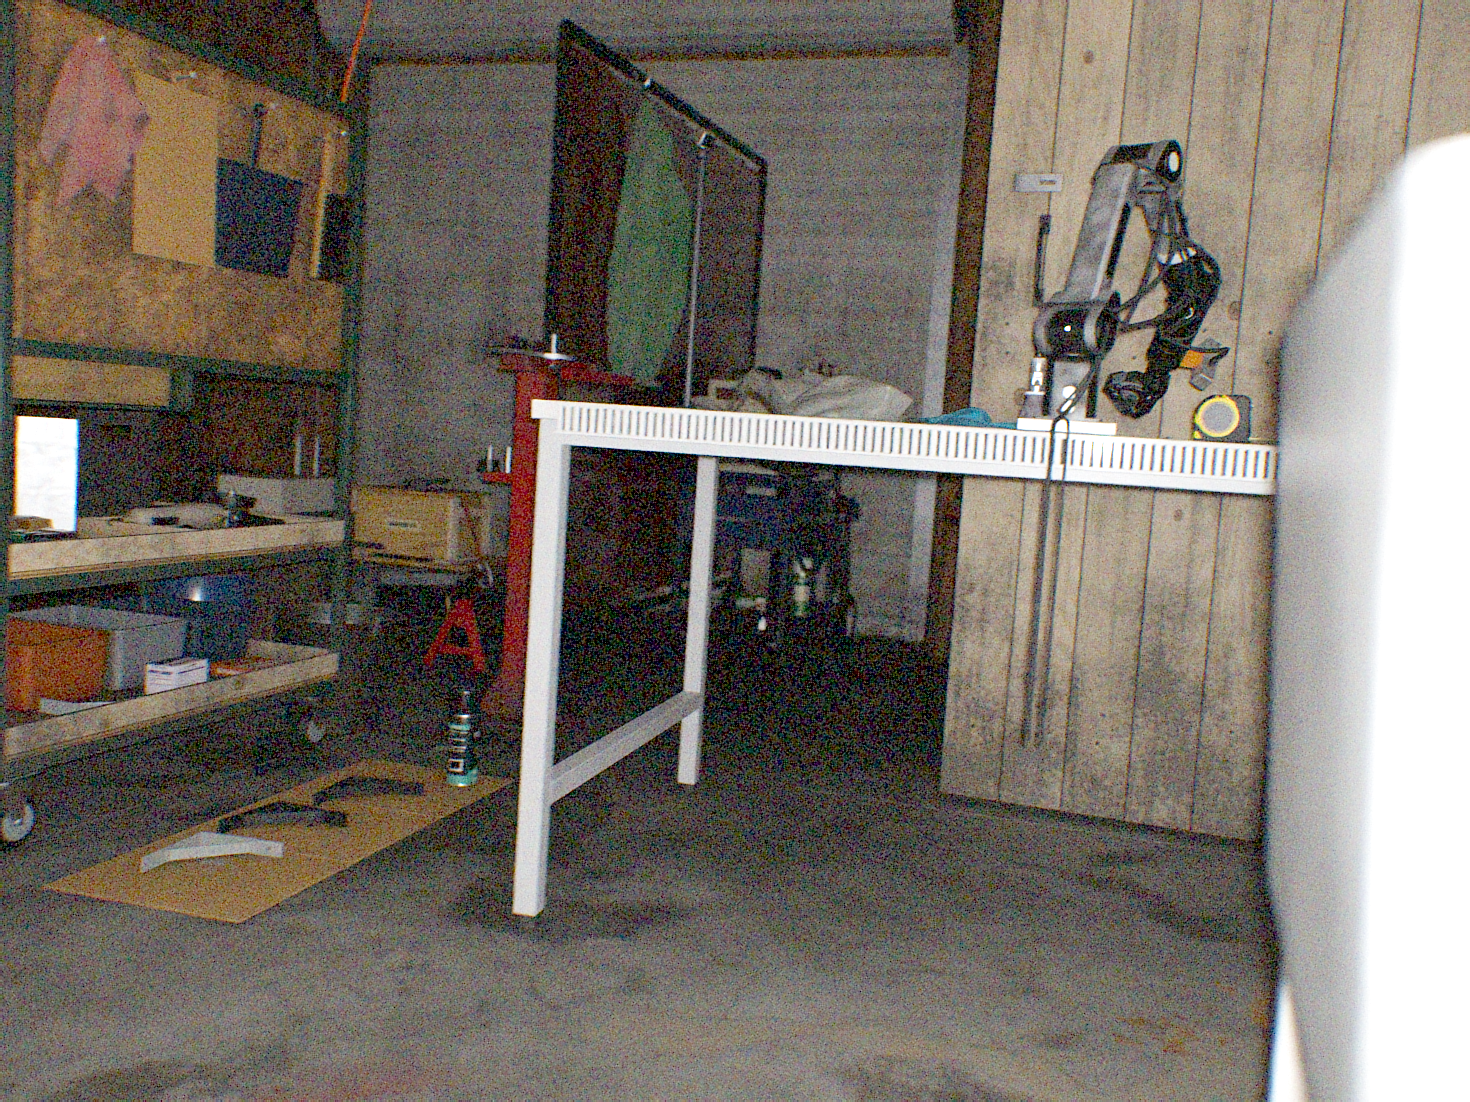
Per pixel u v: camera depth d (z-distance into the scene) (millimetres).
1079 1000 1958
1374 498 423
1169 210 1912
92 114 2192
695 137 2577
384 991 1833
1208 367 2180
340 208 2839
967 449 1835
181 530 2672
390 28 5459
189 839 2324
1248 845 2806
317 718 3051
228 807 2602
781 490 5022
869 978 1983
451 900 2185
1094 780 2885
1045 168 2847
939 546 5277
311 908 2114
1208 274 2114
